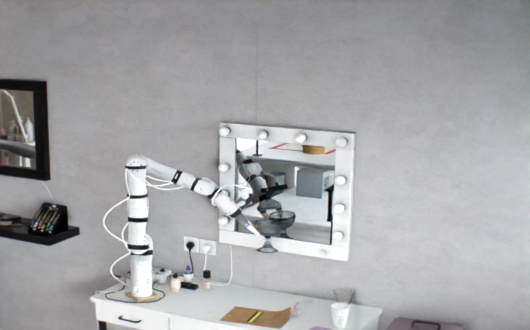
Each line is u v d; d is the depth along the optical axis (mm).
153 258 4430
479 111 3495
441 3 3463
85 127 4440
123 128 4331
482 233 3605
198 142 4150
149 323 3917
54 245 4724
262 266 4144
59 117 4504
